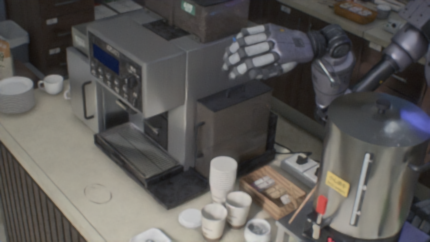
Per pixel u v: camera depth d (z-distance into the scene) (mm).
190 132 2019
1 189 2582
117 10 4661
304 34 1801
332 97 2004
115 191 2024
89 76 2182
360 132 1398
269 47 1696
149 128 2189
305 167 2129
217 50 1929
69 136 2297
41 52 4284
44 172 2096
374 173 1407
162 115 2088
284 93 4076
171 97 1887
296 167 2127
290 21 3818
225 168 1870
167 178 2046
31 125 2351
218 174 1868
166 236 1815
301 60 1763
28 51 4493
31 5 4167
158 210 1950
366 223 1488
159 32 1957
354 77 3538
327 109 1591
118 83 1918
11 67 2672
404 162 1394
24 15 4334
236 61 1704
